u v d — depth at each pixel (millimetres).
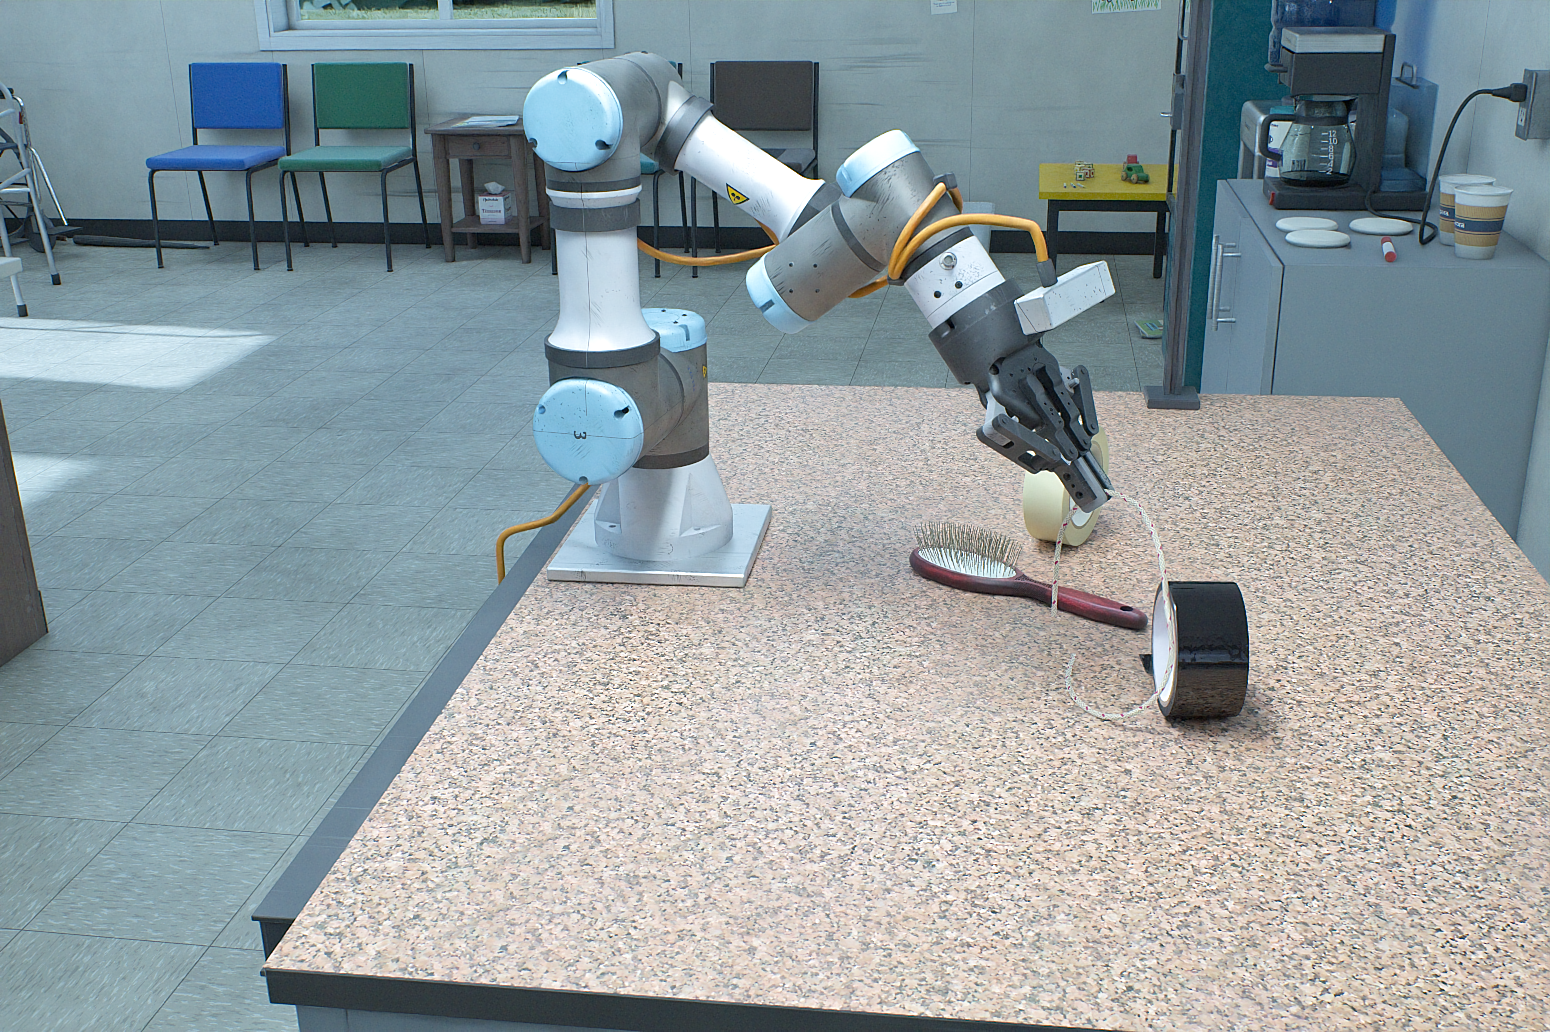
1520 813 1025
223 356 5548
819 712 1170
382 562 3750
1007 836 1010
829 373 5216
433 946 912
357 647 3315
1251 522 1515
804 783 1076
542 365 5367
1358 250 2736
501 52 7019
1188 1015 845
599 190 1213
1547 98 2623
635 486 1410
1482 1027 832
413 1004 892
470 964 896
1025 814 1034
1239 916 926
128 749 2922
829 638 1289
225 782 2804
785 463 1699
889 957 896
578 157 1192
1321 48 2992
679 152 1286
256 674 3204
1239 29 4100
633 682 1221
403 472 4356
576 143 1189
